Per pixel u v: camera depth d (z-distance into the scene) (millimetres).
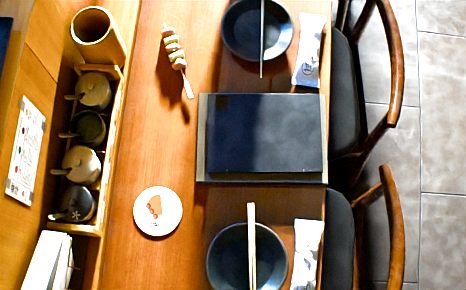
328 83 1150
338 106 1453
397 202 1129
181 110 1139
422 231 1795
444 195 1827
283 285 1041
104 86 1057
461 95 1924
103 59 1057
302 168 1082
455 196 1825
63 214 993
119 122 1106
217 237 1048
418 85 1936
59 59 993
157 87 1153
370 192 1260
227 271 1041
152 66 1166
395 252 1107
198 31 1187
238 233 1055
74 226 983
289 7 1199
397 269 1093
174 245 1065
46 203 984
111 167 1080
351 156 1499
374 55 1970
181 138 1123
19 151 845
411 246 1783
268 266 1042
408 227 1800
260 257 1047
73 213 990
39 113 917
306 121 1108
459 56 1966
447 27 1999
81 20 1036
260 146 1096
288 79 1153
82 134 1058
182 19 1195
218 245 1048
